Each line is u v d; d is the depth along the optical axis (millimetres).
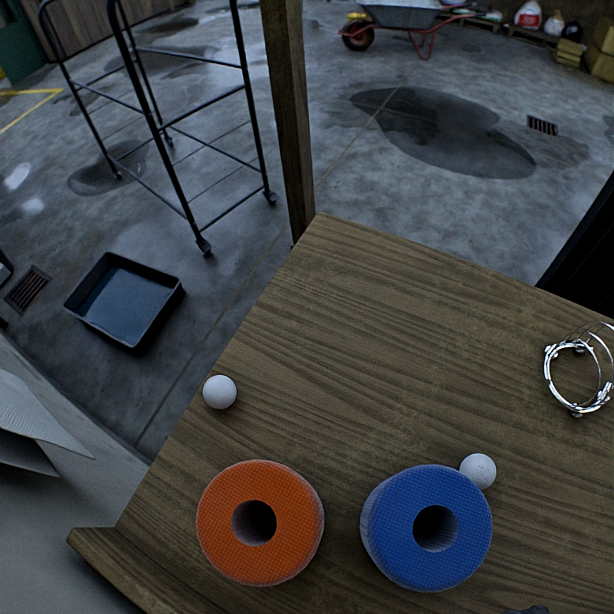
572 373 415
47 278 1739
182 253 1760
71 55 4866
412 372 436
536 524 318
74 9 4421
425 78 2913
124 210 2007
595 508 316
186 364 1411
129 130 2647
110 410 1302
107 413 1295
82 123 2908
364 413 411
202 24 4848
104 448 867
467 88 2797
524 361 432
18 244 1940
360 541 330
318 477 372
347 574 310
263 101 2705
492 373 427
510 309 478
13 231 2028
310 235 574
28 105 3656
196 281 1651
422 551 233
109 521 426
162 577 287
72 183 2270
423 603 286
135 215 1968
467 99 2655
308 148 1243
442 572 222
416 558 231
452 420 398
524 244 1691
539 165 2096
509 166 2081
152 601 237
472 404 406
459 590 290
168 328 1512
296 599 297
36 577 204
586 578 273
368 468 374
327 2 5239
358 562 317
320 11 4777
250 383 439
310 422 408
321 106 2587
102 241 1865
